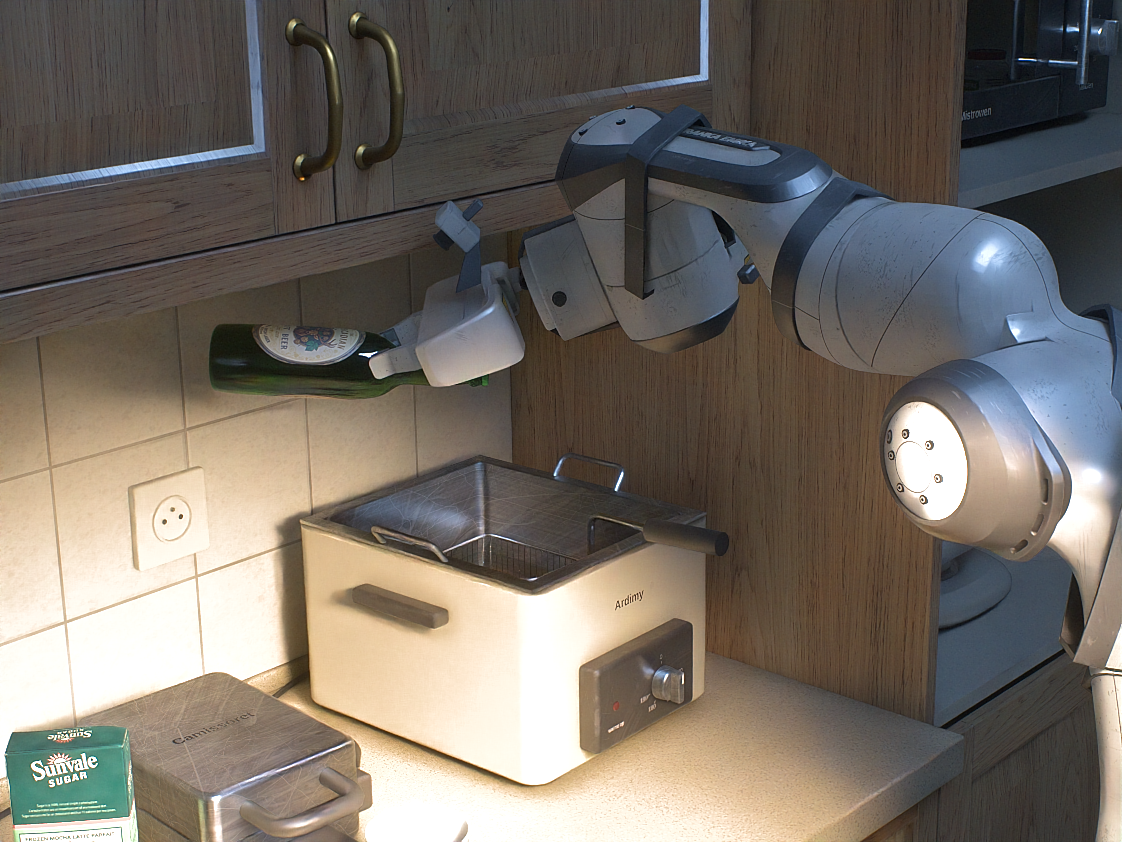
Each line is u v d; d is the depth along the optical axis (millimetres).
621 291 1411
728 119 1824
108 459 1767
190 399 1825
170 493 1816
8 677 1730
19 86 1254
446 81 1544
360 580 1815
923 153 1733
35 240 1283
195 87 1358
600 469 2097
